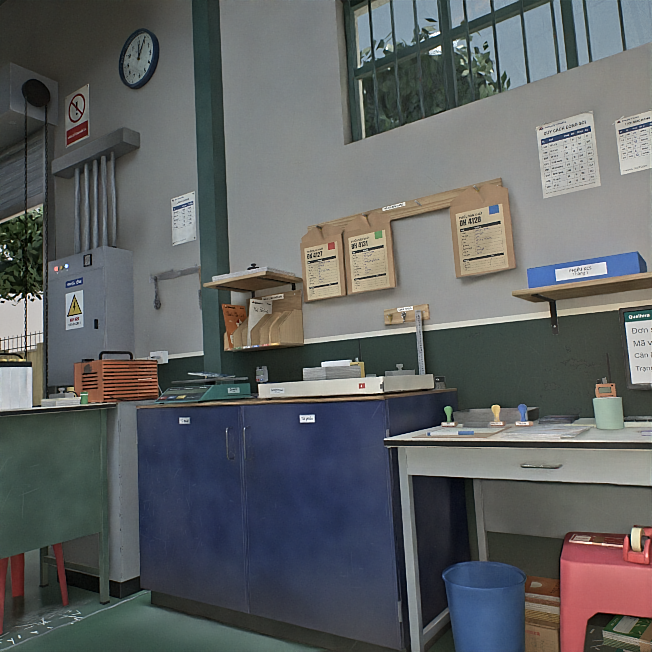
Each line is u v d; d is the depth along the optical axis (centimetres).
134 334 366.4
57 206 427.3
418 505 198.1
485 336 235.3
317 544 198.6
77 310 366.2
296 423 206.8
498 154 236.6
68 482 248.7
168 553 241.5
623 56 211.6
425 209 252.1
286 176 301.3
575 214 218.0
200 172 324.8
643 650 170.0
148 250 363.2
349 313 273.9
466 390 238.6
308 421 203.5
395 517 184.1
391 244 257.5
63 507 245.7
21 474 232.7
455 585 172.5
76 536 249.1
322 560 197.0
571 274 191.7
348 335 273.4
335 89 286.3
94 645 213.9
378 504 185.9
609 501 198.6
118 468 265.5
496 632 167.4
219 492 226.6
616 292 208.1
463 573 190.9
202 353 329.7
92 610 249.2
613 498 198.0
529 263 226.8
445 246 247.7
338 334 276.8
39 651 211.5
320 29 293.9
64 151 426.2
